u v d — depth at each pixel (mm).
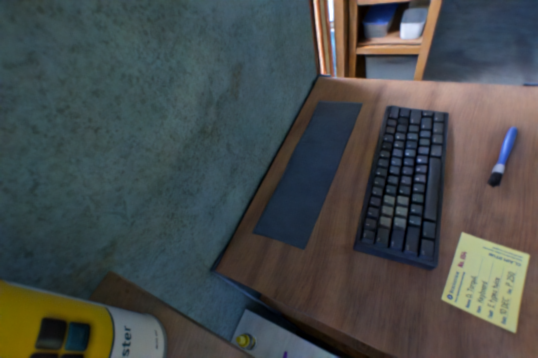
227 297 526
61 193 219
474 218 381
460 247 364
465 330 314
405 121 470
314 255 413
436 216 380
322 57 1681
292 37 508
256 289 407
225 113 383
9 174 187
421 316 333
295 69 552
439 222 371
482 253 354
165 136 299
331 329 583
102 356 157
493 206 383
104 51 222
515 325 302
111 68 231
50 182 210
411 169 417
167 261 350
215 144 380
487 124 460
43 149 201
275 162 541
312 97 624
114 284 263
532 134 428
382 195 407
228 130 399
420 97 535
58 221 222
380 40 1650
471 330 313
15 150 187
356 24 1572
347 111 565
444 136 446
